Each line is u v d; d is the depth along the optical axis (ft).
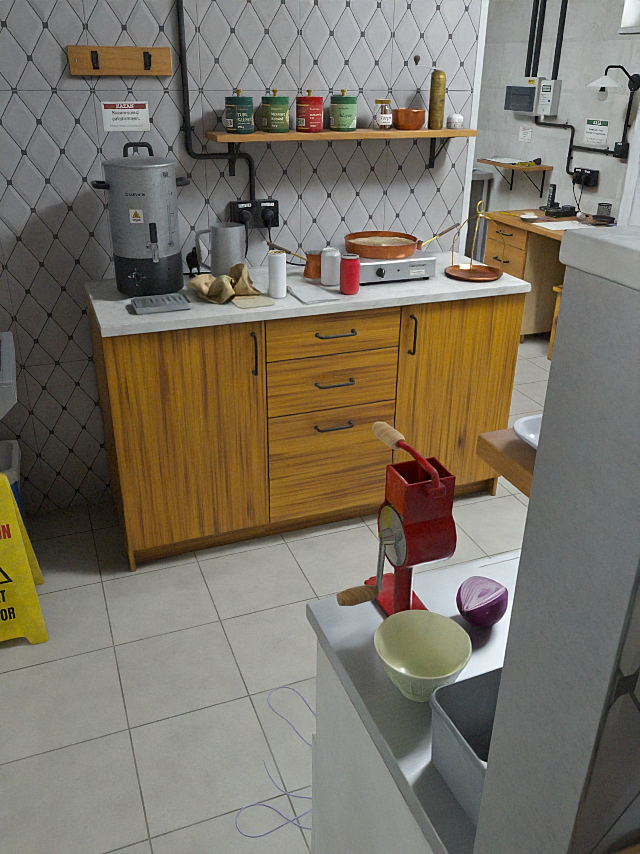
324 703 3.489
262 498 8.508
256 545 8.856
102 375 7.826
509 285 8.460
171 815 5.659
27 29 7.272
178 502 8.126
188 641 7.369
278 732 6.374
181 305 7.430
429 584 3.652
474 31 8.894
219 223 8.249
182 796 5.807
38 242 8.119
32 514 9.414
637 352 1.278
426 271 8.549
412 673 3.054
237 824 5.597
